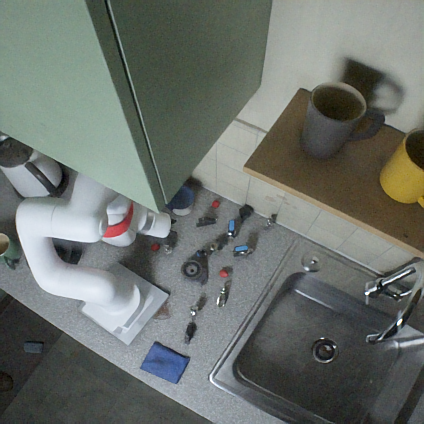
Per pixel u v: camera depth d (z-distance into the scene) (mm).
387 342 1171
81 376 1834
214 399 972
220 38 443
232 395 974
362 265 1109
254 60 590
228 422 946
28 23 295
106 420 1744
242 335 1037
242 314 1063
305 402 1108
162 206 591
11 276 1125
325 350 1168
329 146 542
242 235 1159
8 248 1068
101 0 249
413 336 1070
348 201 552
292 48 578
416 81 504
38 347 1842
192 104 480
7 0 277
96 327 1058
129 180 526
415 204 547
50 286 815
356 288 1079
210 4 377
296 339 1189
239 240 1153
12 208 1219
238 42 496
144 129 411
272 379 1141
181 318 1064
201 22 383
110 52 292
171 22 337
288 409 951
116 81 321
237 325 1051
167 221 995
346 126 489
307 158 584
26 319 1954
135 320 1044
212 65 467
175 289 1098
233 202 1205
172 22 338
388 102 568
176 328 1053
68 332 1054
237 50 508
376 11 443
